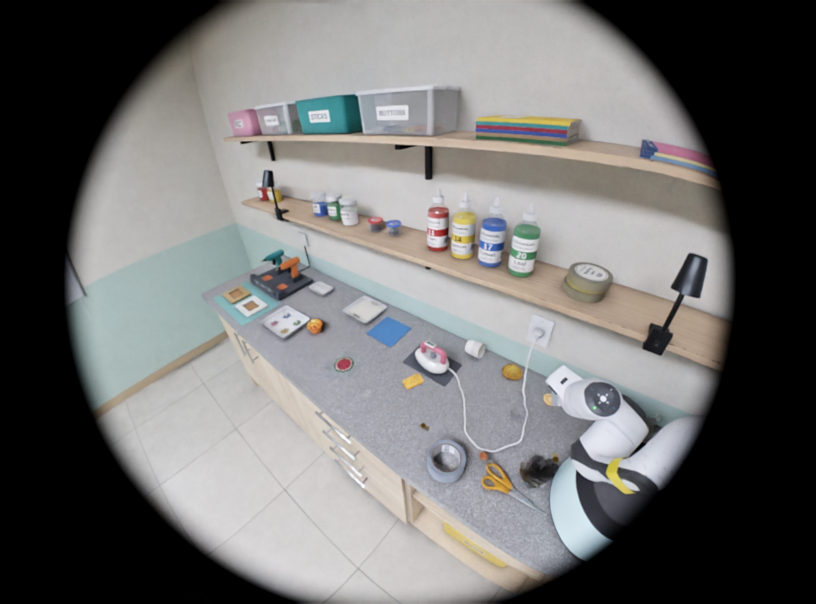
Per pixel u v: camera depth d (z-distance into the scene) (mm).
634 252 710
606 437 530
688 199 577
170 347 2272
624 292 729
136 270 1921
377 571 1203
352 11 887
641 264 710
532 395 1005
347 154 1221
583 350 931
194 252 2225
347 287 1659
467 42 731
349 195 1332
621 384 888
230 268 2508
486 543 916
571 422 903
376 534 1350
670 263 661
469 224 856
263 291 1668
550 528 652
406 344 1255
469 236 876
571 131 576
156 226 1949
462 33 727
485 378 1083
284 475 1617
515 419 933
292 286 1657
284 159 1538
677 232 622
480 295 1110
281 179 1647
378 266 1434
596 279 681
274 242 2089
